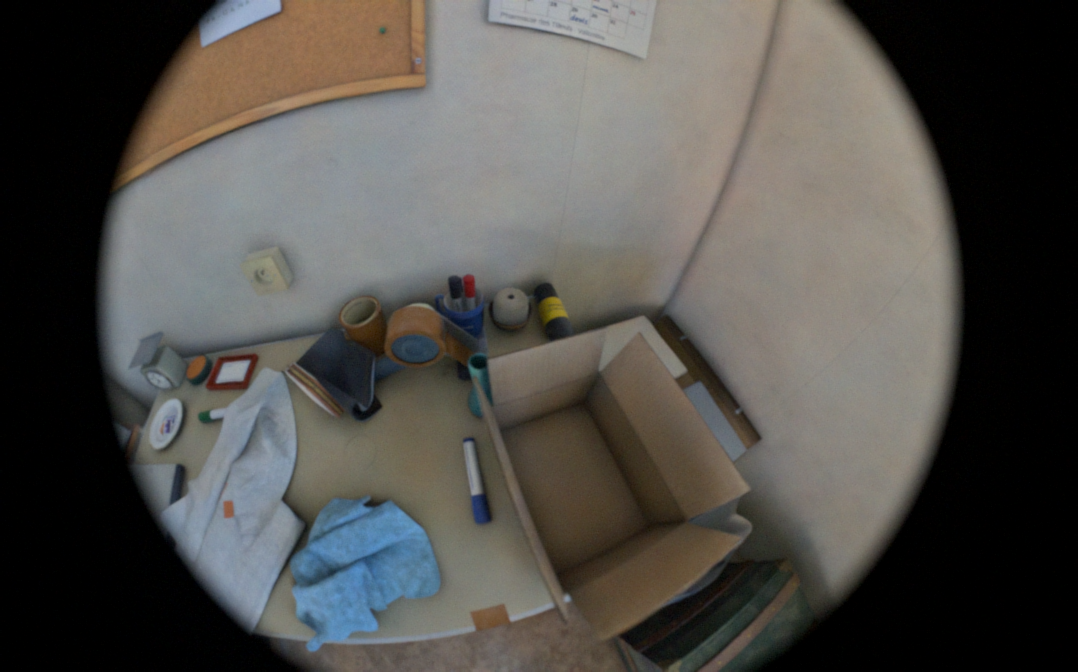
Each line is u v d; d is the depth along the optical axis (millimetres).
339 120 297
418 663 380
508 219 532
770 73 390
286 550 198
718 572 439
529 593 237
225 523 182
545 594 236
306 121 274
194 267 302
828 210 383
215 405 327
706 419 577
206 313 369
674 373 696
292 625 125
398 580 211
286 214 350
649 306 967
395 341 371
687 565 155
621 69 371
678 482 255
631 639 383
